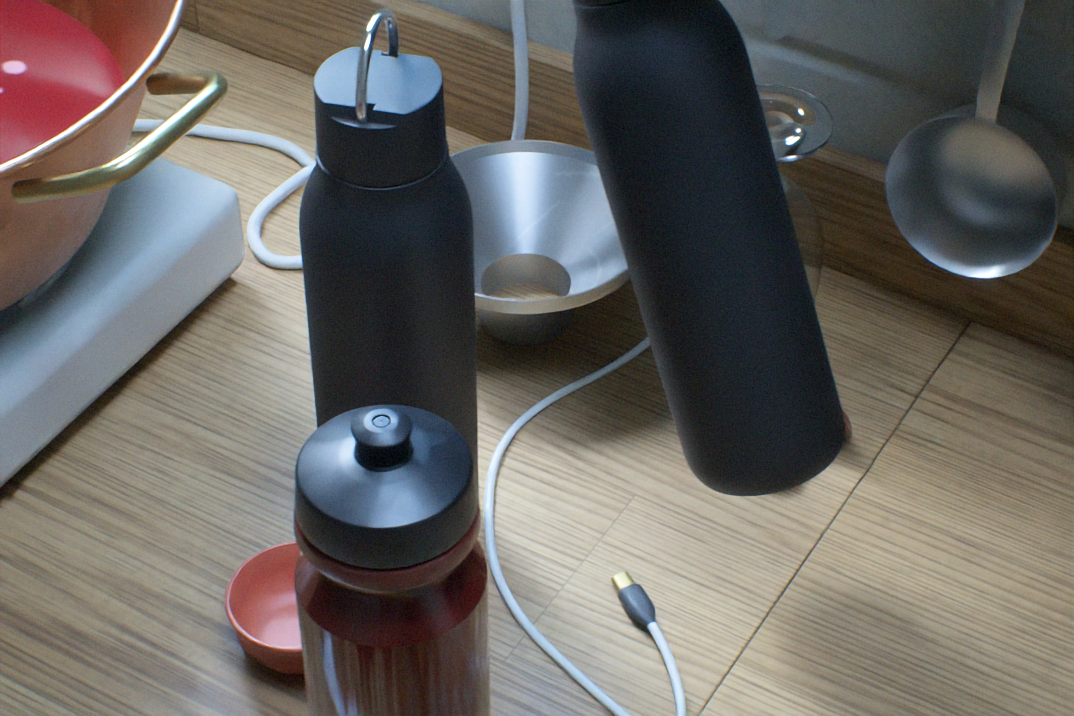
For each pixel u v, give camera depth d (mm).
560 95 1191
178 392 1093
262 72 1292
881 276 1147
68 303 1042
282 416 1081
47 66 1081
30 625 982
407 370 908
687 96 858
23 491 1043
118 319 1054
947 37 1053
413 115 835
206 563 1010
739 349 902
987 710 949
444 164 866
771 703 952
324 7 1247
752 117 879
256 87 1281
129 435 1070
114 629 981
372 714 833
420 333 896
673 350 914
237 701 951
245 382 1098
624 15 854
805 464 927
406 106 835
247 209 1198
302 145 1241
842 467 1056
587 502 1039
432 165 858
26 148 1033
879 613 989
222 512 1033
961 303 1130
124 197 1101
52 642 975
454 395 933
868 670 965
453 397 934
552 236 1138
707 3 866
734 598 995
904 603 994
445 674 825
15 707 949
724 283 890
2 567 1008
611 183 891
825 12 1082
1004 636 980
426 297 884
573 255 1130
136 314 1067
